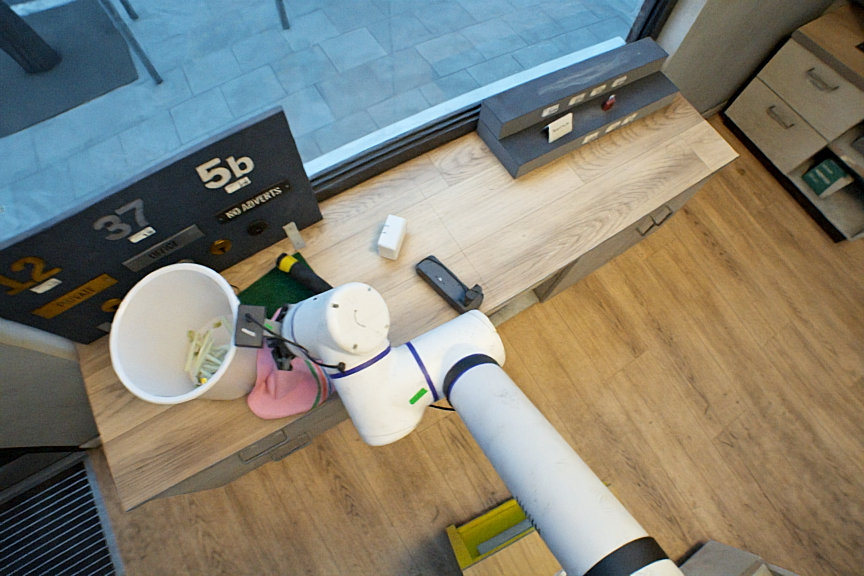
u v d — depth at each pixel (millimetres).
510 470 458
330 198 1201
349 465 1531
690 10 1216
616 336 1740
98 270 831
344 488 1500
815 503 1493
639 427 1602
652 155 1297
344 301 582
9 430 1084
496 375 566
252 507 1458
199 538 1406
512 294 1110
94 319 951
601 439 1585
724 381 1674
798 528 1459
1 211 681
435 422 1600
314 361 612
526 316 1764
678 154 1305
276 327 709
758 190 2053
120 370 752
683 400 1643
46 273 750
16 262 690
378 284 1110
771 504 1489
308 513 1461
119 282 901
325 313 573
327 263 1128
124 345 795
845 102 1621
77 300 859
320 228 1165
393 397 604
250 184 896
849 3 1714
